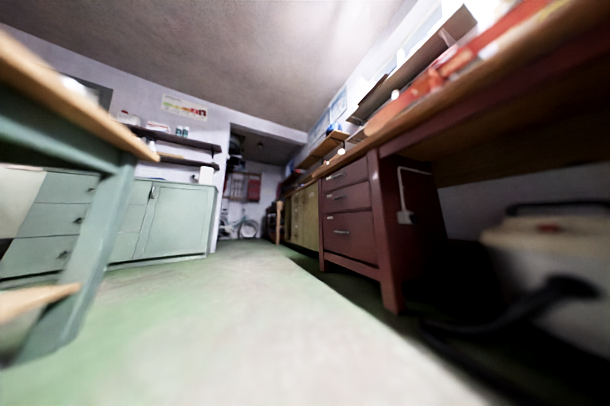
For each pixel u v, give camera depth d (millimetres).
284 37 1608
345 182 1015
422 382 405
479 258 819
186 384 403
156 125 1939
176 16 1524
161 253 1547
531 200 738
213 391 382
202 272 1215
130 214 1510
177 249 1606
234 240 3475
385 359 452
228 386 388
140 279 1145
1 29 1785
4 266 1259
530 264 513
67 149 514
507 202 786
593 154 639
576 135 664
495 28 531
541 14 792
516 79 448
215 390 383
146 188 1588
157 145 2035
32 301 493
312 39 1622
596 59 380
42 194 1360
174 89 2231
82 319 620
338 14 1463
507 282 566
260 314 643
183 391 390
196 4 1441
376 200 771
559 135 688
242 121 2594
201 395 377
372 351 473
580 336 464
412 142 649
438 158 986
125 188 697
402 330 565
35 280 1306
